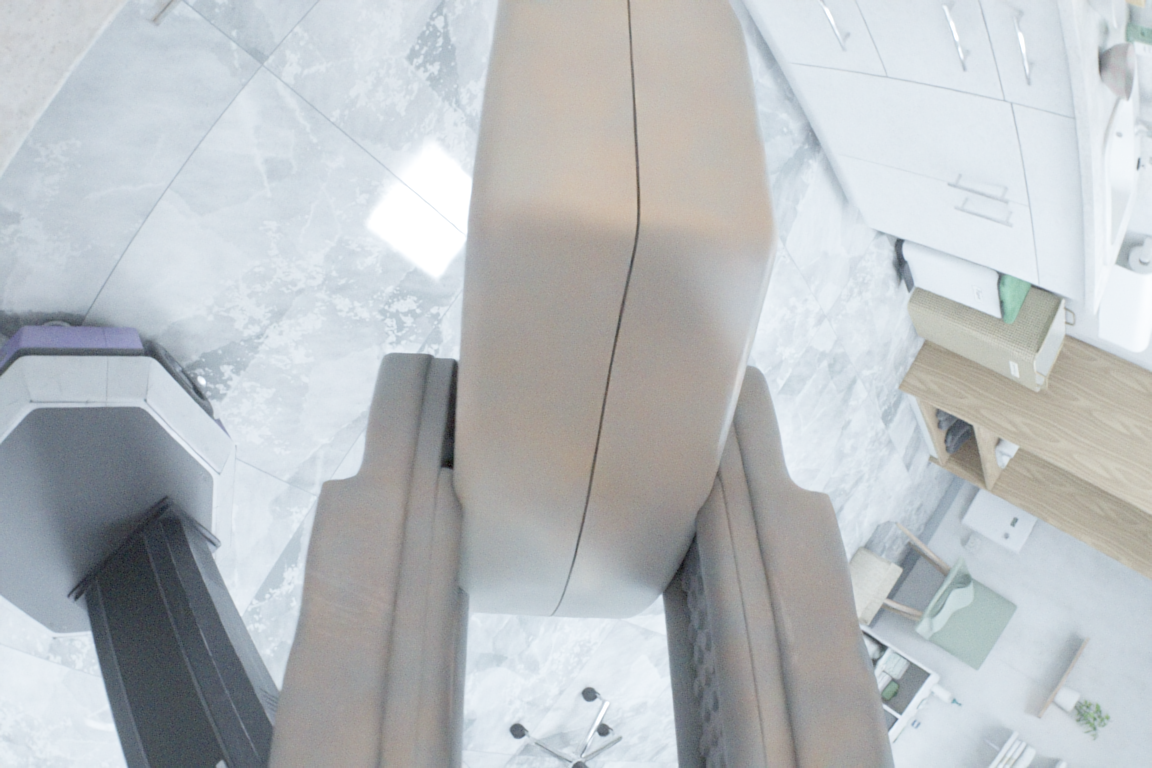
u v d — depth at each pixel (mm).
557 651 2153
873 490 3209
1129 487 2161
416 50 1195
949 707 3459
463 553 92
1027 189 1418
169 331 1124
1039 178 1343
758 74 1728
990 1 1012
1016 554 3620
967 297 2395
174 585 848
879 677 3648
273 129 1103
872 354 2669
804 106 1865
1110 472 2233
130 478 928
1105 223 1344
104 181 958
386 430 91
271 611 1465
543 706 2237
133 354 938
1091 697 2976
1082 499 2960
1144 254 1707
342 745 62
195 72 980
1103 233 1378
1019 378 2495
